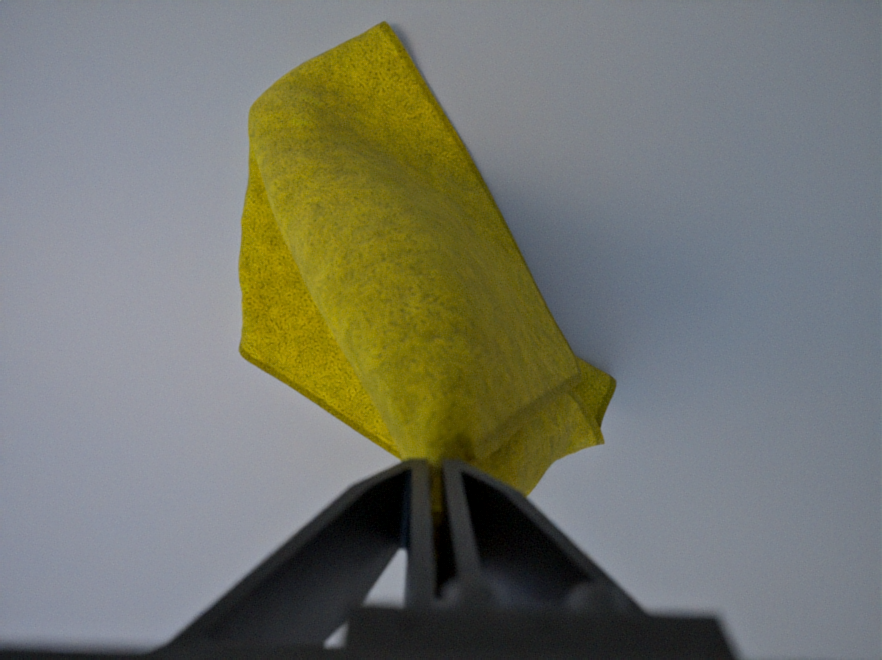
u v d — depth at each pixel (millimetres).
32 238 268
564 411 210
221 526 290
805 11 260
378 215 176
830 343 283
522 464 156
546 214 271
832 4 260
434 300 139
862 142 269
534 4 257
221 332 276
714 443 289
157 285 272
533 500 292
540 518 81
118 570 292
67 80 258
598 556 297
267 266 264
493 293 183
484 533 92
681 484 292
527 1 257
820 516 296
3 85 258
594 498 292
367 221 173
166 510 288
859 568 301
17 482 284
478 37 259
